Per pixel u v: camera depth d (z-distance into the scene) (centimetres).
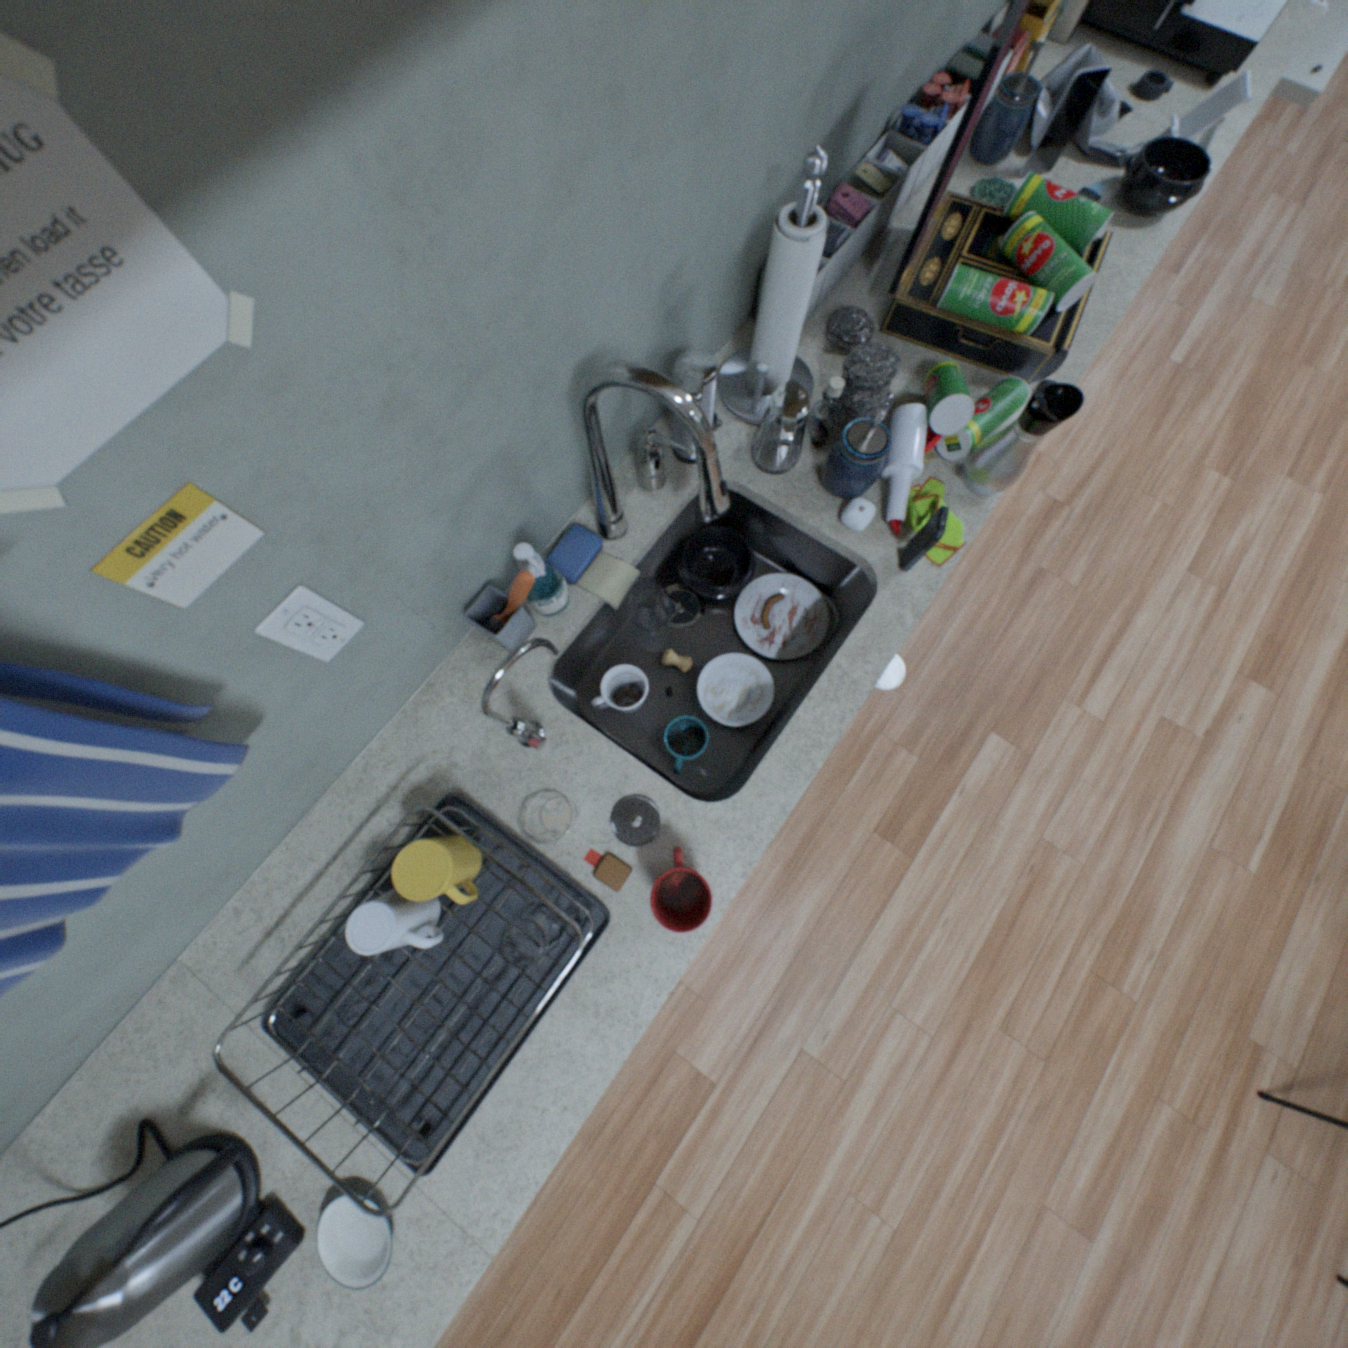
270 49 29.9
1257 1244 134.5
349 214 37.8
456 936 74.4
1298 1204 136.6
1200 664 174.1
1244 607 179.2
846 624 99.0
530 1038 71.3
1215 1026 147.1
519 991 70.5
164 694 48.3
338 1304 64.1
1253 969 150.7
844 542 90.3
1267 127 238.8
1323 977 150.1
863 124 94.2
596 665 102.6
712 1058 145.7
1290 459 194.1
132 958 66.3
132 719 43.0
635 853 77.4
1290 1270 133.1
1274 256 219.2
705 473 64.1
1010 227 99.6
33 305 28.3
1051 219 94.7
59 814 40.0
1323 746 167.0
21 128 24.8
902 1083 144.0
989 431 89.8
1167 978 150.3
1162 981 150.1
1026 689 172.2
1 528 32.6
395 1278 64.8
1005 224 99.8
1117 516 188.3
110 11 25.0
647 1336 130.4
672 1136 141.1
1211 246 220.8
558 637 86.1
